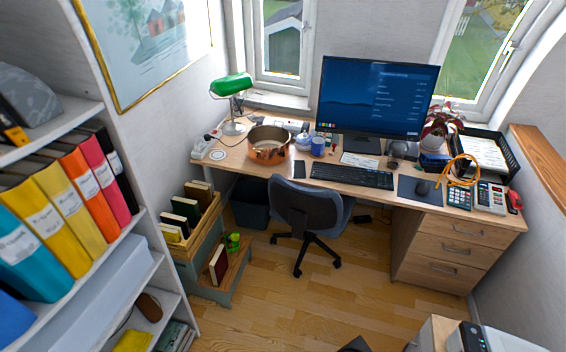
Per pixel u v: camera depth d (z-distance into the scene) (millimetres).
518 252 1490
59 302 747
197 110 1733
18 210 619
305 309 1802
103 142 777
